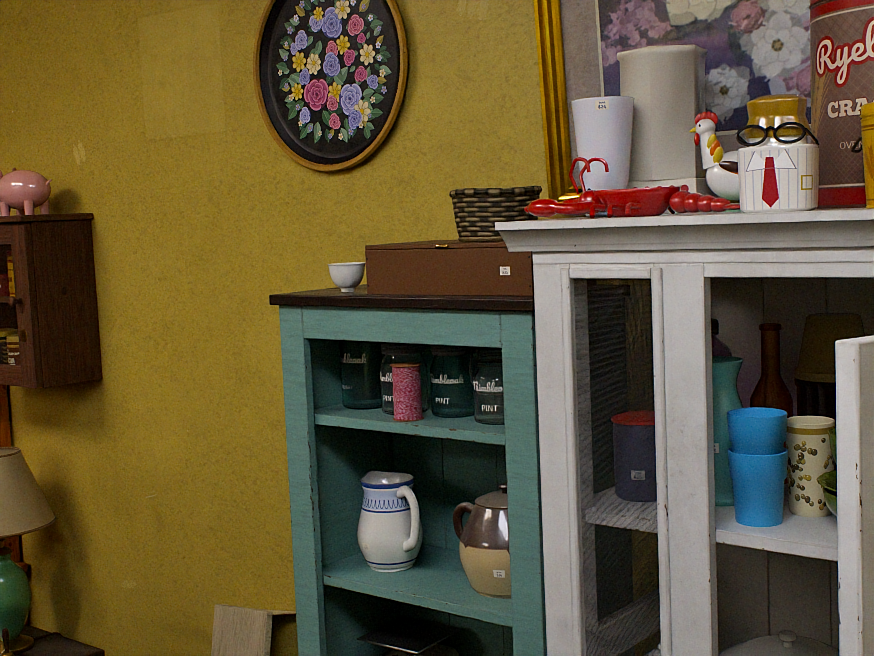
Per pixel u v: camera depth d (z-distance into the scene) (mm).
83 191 3002
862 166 1476
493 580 2005
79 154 2997
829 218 1345
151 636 3016
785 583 1887
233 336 2700
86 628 3197
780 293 1842
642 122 1748
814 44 1544
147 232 2857
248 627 2651
